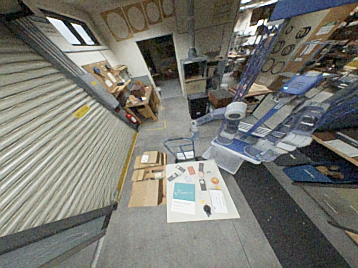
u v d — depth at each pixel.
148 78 3.180
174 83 5.427
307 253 0.898
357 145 0.771
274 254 0.923
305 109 0.444
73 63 1.331
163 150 2.060
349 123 0.991
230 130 0.662
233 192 1.329
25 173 0.741
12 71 0.794
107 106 1.733
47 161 0.862
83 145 1.198
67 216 0.906
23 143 0.762
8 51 0.799
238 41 5.892
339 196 0.870
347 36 2.227
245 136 0.846
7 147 0.694
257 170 1.482
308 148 1.273
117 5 1.854
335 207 0.914
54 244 0.816
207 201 0.791
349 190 0.803
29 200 0.728
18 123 0.760
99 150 1.398
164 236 1.127
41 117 0.899
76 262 0.947
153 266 0.984
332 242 0.921
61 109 1.061
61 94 1.097
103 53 2.103
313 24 1.803
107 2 1.725
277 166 1.480
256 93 1.808
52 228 0.784
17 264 0.645
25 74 0.866
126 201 1.458
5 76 0.758
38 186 0.786
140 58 2.651
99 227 1.185
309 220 1.041
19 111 0.779
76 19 1.687
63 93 1.119
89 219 1.100
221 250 0.989
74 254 0.947
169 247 1.059
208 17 2.097
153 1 1.846
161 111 3.315
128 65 2.787
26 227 0.685
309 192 1.099
